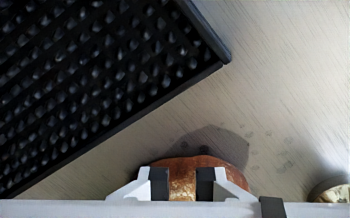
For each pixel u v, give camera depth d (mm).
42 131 276
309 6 228
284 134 284
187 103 272
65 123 280
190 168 278
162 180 179
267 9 230
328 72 253
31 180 304
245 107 271
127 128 287
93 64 250
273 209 135
